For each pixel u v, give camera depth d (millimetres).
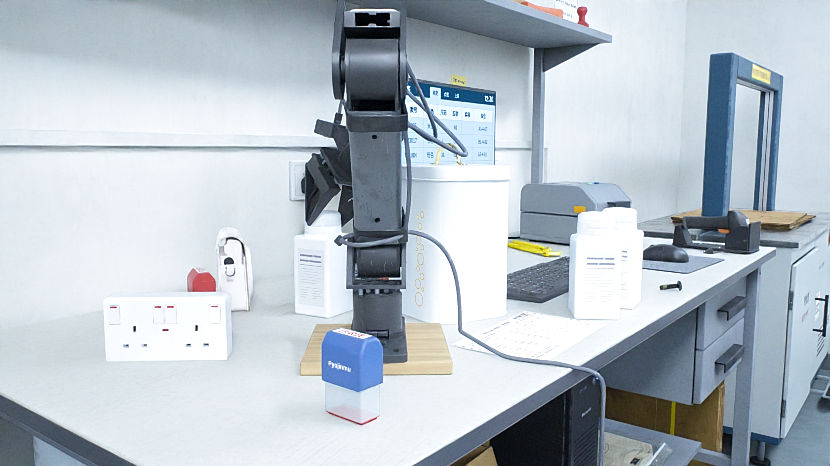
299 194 1491
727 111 2383
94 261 1146
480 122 1718
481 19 1741
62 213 1098
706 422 2157
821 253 2754
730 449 2448
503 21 1767
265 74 1403
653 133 3309
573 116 2582
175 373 822
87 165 1124
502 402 732
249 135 1365
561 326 1044
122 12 1152
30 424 715
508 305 1184
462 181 1036
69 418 685
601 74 2761
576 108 2598
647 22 3132
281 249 1473
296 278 1110
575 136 2609
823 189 3274
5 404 751
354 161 799
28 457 1084
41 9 1050
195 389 768
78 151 1111
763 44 3374
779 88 3042
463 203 1041
